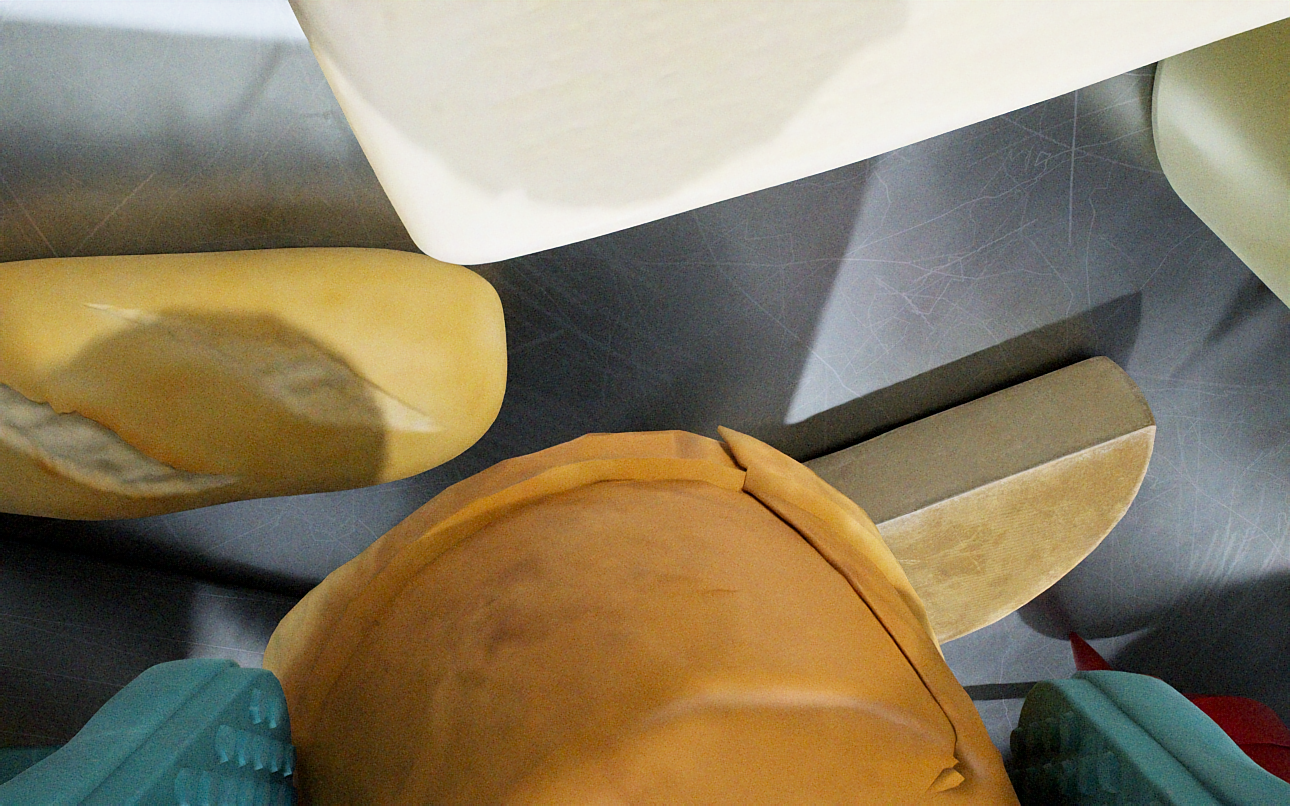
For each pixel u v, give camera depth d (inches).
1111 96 10.80
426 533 4.69
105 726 3.65
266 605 12.79
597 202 6.86
